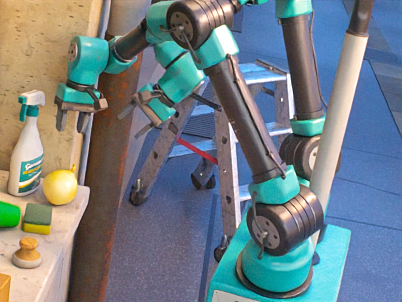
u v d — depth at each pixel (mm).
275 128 3912
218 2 1783
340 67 1949
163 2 1885
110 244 2562
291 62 2208
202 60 1789
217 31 1776
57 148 2286
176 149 4118
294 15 2155
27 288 1794
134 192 4112
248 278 1954
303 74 2203
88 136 2560
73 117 2252
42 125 2265
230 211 3731
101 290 2608
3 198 2155
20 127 2271
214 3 1776
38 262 1877
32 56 2199
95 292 2596
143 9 2297
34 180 2200
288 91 3923
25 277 1833
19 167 2144
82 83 2065
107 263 2584
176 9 1773
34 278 1836
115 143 2415
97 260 2551
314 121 2207
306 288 1959
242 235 2194
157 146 4027
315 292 1987
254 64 4005
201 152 3864
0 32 2182
